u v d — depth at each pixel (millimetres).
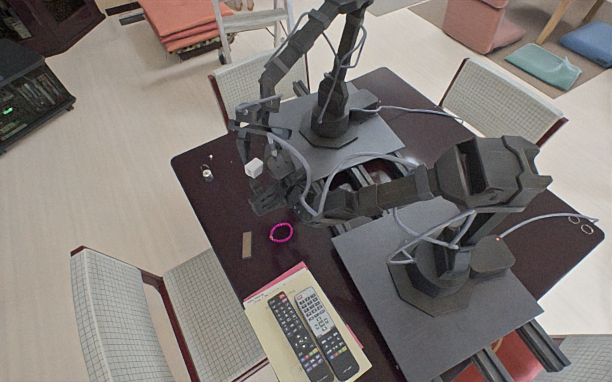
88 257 774
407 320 709
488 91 1221
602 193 1650
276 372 676
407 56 2371
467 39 2365
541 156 1798
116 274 843
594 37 2333
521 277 811
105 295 754
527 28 2588
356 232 836
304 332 699
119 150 1836
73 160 1793
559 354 674
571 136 1887
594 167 1750
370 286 753
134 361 706
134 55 2392
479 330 696
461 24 2335
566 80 2108
